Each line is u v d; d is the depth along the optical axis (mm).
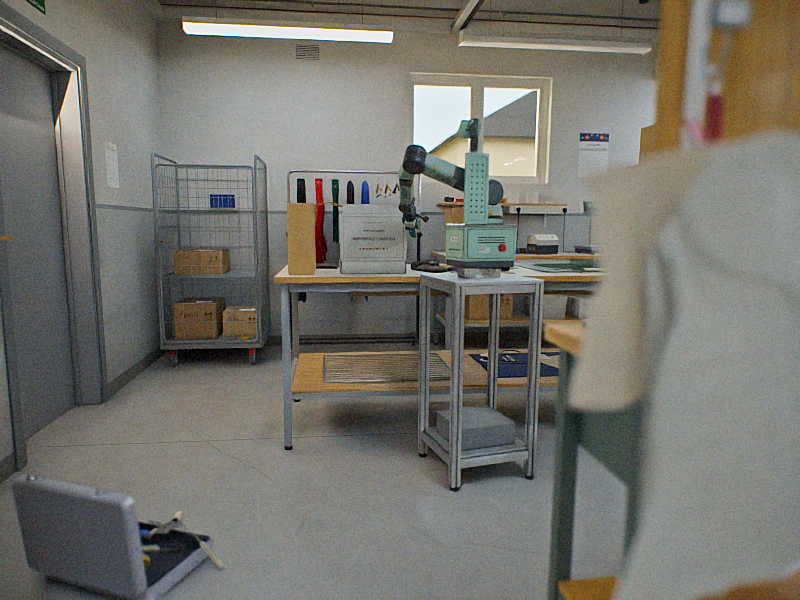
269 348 5270
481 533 2128
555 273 3038
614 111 5454
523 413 3488
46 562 1754
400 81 5185
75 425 3239
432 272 3036
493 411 2757
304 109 5122
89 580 1703
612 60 5382
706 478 647
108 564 1657
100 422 3289
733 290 615
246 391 3914
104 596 1757
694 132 830
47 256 3240
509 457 2525
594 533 2132
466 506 2331
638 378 654
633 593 657
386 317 5482
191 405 3606
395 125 5235
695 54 956
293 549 2016
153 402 3662
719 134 794
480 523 2199
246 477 2587
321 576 1862
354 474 2624
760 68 985
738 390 622
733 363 621
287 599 1747
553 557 1505
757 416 621
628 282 628
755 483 633
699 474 648
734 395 624
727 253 607
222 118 5053
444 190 5373
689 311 622
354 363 3388
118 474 2610
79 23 3364
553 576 1507
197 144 5059
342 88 5135
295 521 2206
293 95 5095
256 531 2133
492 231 2455
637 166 615
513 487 2502
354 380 3008
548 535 2116
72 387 3537
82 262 3474
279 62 5041
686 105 971
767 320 611
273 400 3718
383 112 5206
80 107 3365
